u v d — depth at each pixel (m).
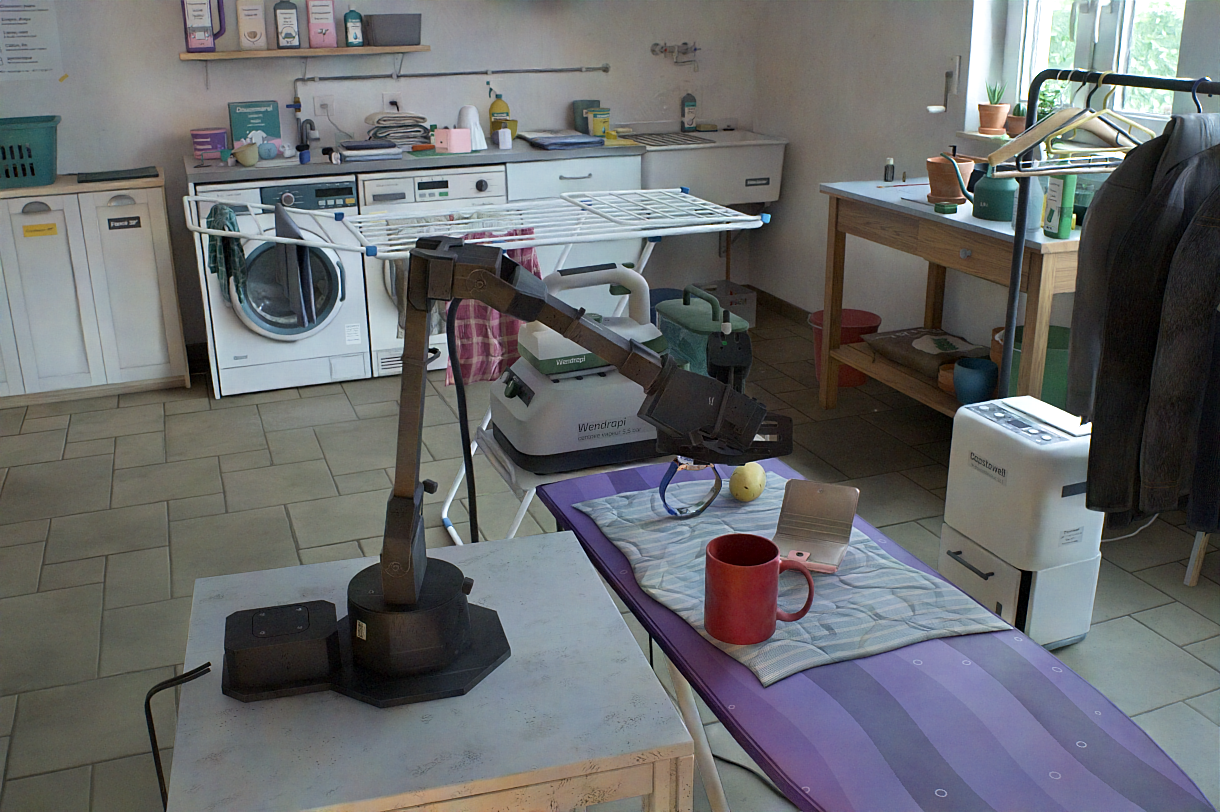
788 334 5.288
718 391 1.123
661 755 1.063
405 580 1.148
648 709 1.117
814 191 5.180
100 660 2.683
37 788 2.228
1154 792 0.992
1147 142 2.151
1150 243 2.030
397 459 1.129
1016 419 2.611
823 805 0.996
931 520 3.377
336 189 4.396
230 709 1.120
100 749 2.352
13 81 4.394
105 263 4.350
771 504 1.586
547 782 1.041
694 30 5.371
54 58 4.422
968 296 4.251
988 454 2.588
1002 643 1.237
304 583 1.369
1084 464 2.481
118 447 4.007
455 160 4.518
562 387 1.700
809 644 1.237
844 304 5.071
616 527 1.520
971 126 4.146
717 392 1.123
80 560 3.177
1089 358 2.249
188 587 3.026
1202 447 1.969
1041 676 1.174
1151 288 2.065
